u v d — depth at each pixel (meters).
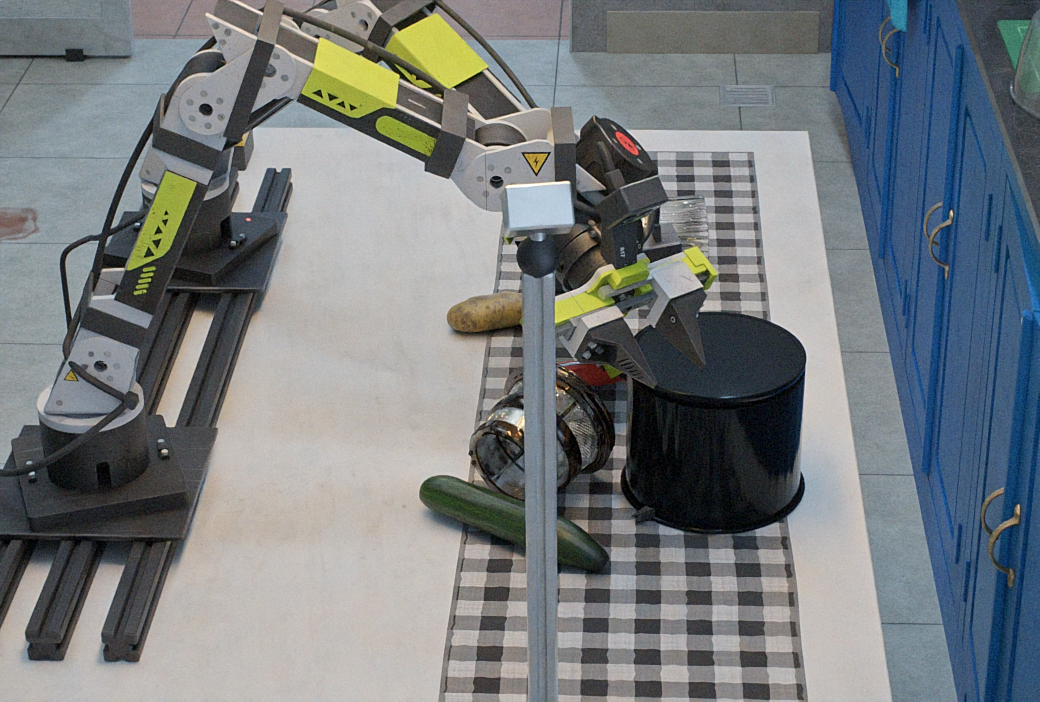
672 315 1.914
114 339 1.985
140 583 1.950
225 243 2.476
